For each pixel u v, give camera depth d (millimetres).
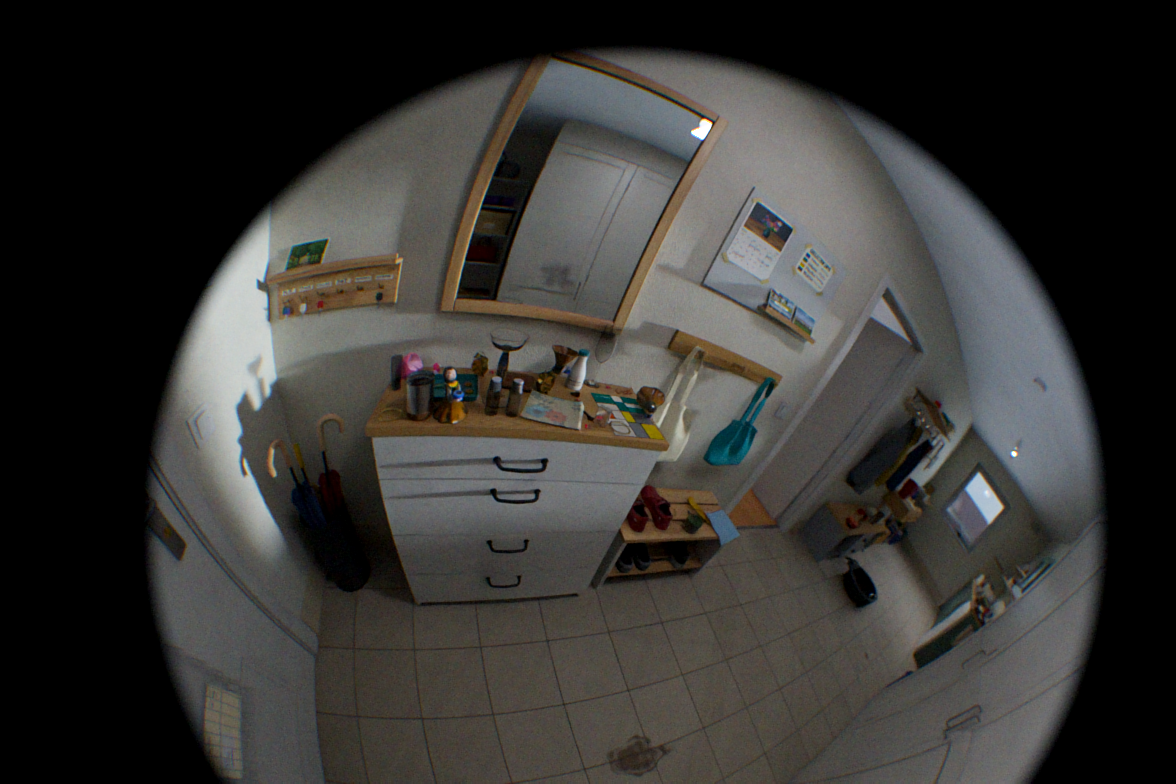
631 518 1361
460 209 444
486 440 718
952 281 688
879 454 1969
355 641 962
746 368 1091
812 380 1336
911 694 1206
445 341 762
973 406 2062
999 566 2387
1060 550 1070
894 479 2484
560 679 1264
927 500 3686
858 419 1911
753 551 2334
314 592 904
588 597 1594
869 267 792
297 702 554
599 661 1386
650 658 1484
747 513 2648
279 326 388
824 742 1393
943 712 705
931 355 1321
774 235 690
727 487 1860
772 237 697
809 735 1410
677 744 1216
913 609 2942
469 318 737
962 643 1167
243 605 393
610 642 1471
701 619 1749
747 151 407
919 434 1842
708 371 1168
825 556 2601
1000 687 449
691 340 1016
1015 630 616
